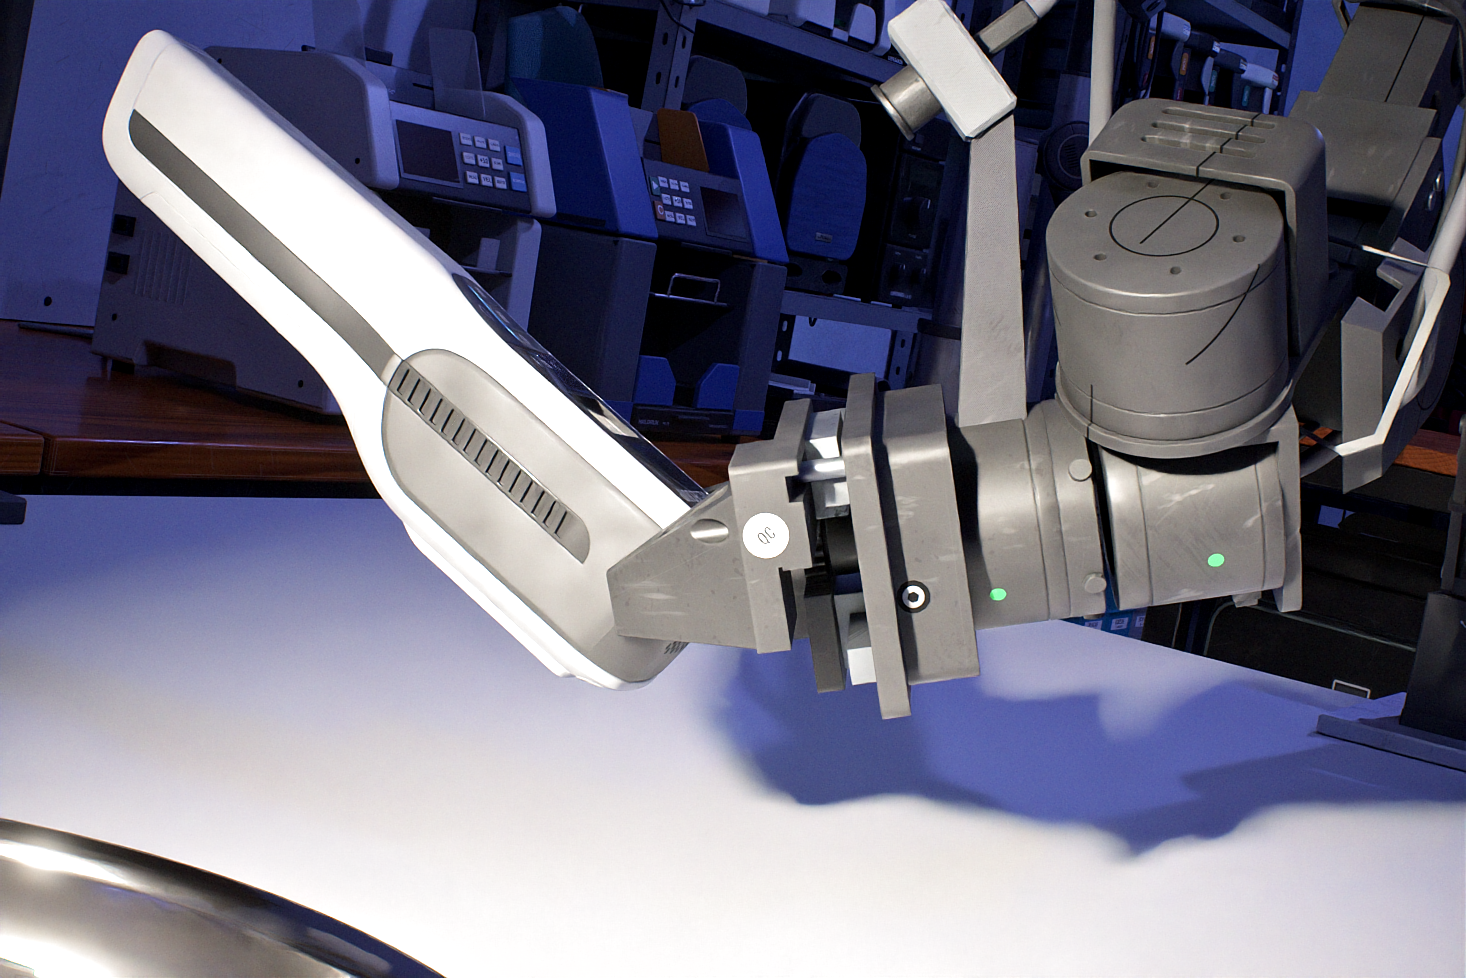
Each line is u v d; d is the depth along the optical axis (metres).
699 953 0.571
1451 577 1.084
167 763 0.655
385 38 2.837
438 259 0.605
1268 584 0.576
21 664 0.740
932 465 0.550
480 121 2.090
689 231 2.369
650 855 0.656
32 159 2.405
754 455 0.540
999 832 0.763
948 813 0.778
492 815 0.668
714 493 0.559
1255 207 0.538
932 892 0.671
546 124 2.298
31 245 2.429
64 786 0.610
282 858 0.585
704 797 0.739
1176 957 0.643
